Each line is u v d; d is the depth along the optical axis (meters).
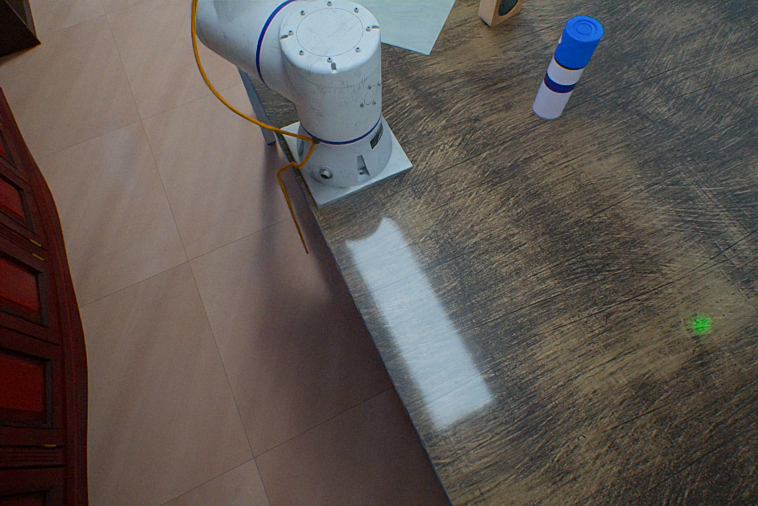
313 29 0.695
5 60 2.302
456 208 0.901
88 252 1.846
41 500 1.287
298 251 1.824
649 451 0.714
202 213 1.907
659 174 0.921
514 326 0.801
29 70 2.269
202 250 1.836
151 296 1.761
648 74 1.030
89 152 2.052
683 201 0.895
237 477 1.494
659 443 0.719
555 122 0.981
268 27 0.721
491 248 0.864
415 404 0.752
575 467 0.708
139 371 1.644
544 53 1.064
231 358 1.655
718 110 0.983
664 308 0.808
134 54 2.296
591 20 0.817
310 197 0.920
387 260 0.859
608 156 0.942
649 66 1.040
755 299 0.810
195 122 2.107
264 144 2.045
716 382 0.754
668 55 1.052
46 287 1.606
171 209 1.919
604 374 0.764
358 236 0.881
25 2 2.418
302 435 1.542
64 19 2.415
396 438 1.530
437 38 1.093
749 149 0.940
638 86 1.016
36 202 1.839
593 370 0.767
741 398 0.743
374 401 1.581
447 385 0.763
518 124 0.982
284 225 1.874
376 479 1.481
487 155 0.951
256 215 1.896
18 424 1.266
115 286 1.782
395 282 0.841
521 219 0.887
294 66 0.680
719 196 0.897
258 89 1.042
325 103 0.724
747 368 0.762
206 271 1.798
